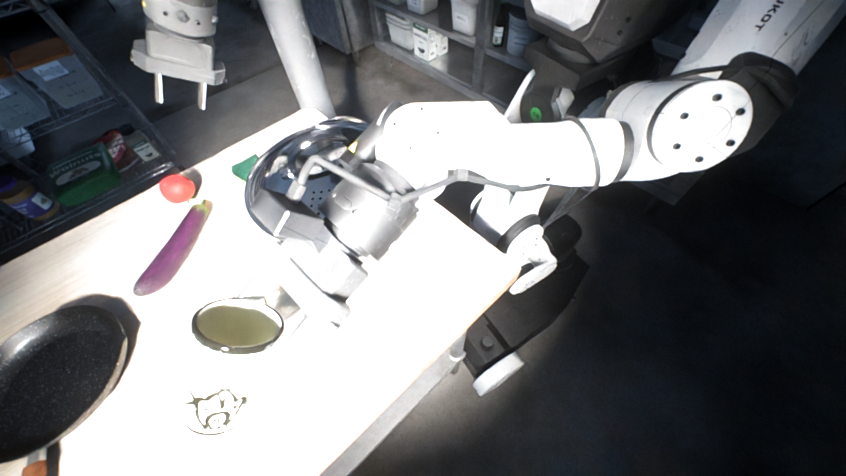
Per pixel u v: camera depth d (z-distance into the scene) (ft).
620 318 4.498
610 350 4.270
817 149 4.812
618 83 2.080
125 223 2.332
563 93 1.970
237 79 8.634
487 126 1.028
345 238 1.067
